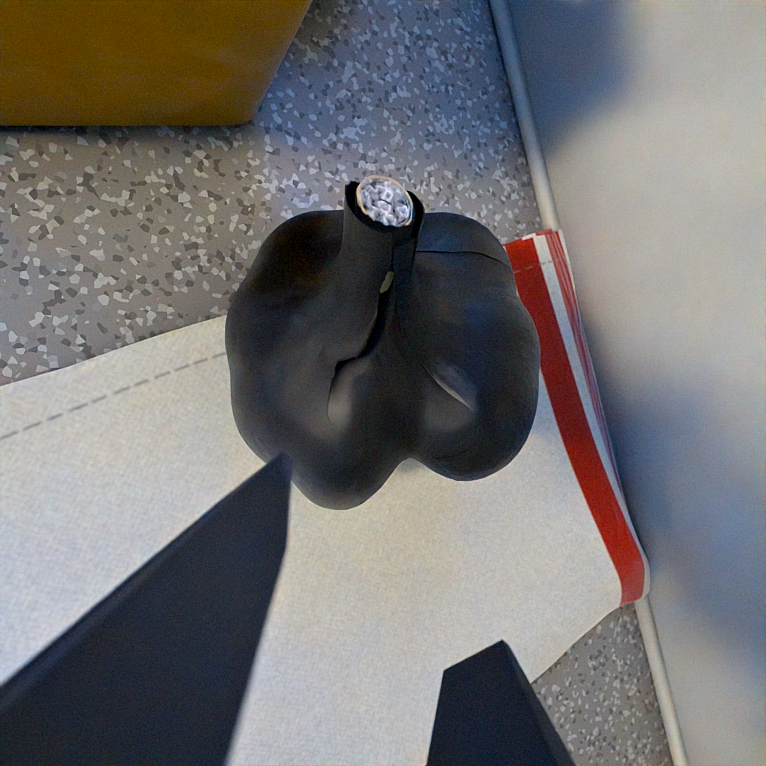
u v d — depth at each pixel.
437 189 0.217
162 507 0.164
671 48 0.181
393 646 0.199
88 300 0.158
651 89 0.190
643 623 0.262
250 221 0.181
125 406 0.159
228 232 0.178
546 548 0.233
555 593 0.233
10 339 0.149
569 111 0.220
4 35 0.113
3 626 0.144
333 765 0.185
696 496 0.223
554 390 0.233
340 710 0.189
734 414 0.199
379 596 0.197
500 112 0.234
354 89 0.201
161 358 0.164
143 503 0.161
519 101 0.234
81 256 0.158
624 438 0.245
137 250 0.165
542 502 0.233
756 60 0.162
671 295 0.206
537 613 0.228
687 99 0.181
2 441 0.145
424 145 0.215
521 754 0.059
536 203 0.242
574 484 0.236
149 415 0.162
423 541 0.206
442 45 0.220
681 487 0.227
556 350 0.232
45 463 0.149
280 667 0.179
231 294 0.178
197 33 0.125
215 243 0.176
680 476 0.226
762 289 0.178
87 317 0.158
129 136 0.165
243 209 0.180
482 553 0.219
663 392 0.221
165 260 0.169
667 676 0.266
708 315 0.196
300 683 0.182
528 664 0.223
